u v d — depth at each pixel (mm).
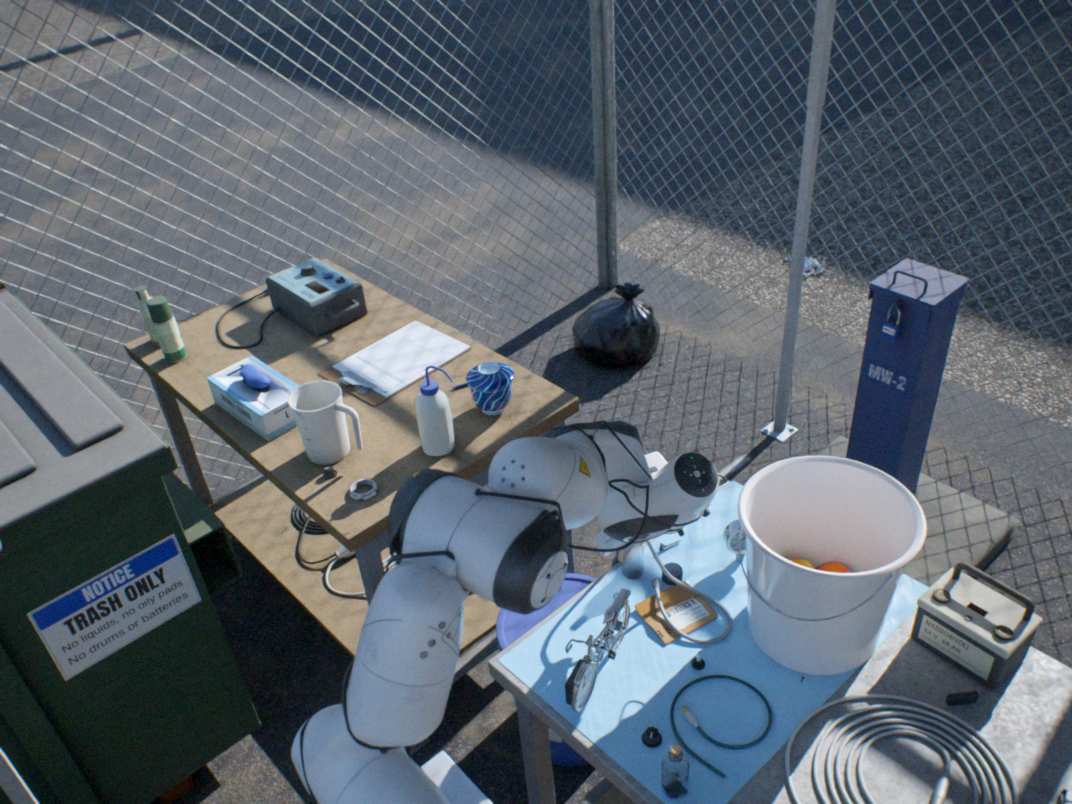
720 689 1527
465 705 2450
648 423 3353
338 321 2532
